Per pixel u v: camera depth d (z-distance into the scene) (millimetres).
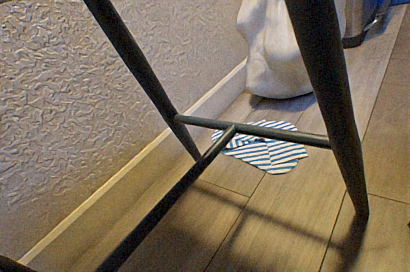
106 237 505
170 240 448
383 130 498
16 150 378
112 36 311
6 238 387
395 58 709
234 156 581
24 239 408
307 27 160
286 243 375
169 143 623
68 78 419
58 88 410
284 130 305
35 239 421
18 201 392
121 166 532
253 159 548
